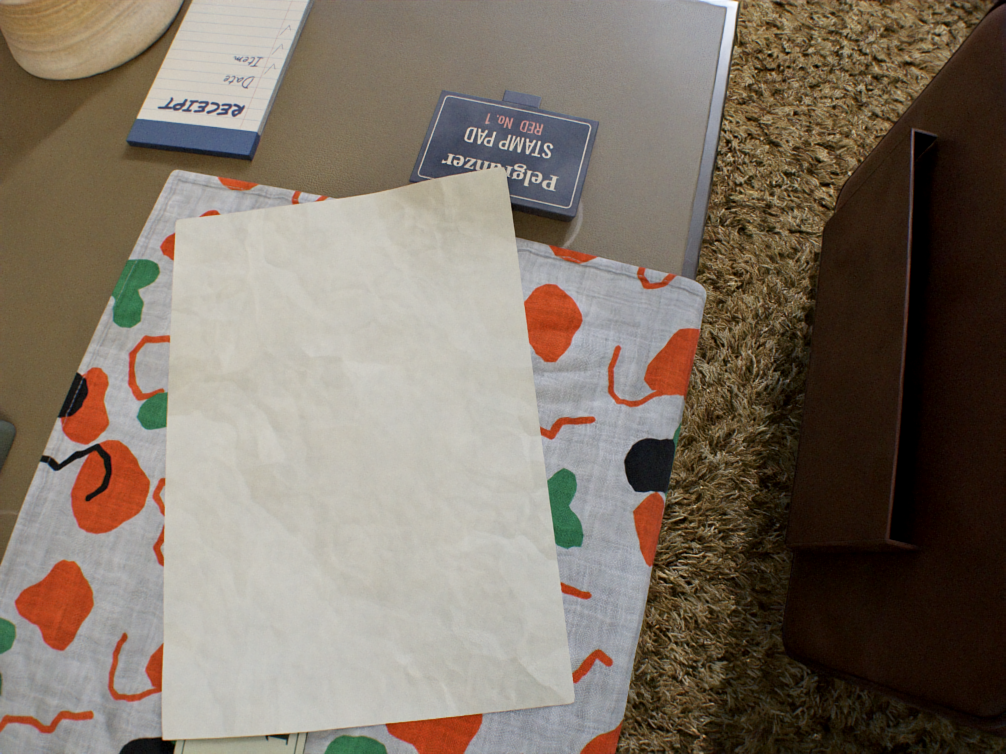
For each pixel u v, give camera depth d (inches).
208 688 12.07
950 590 21.84
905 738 36.25
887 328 28.59
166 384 14.05
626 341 14.16
